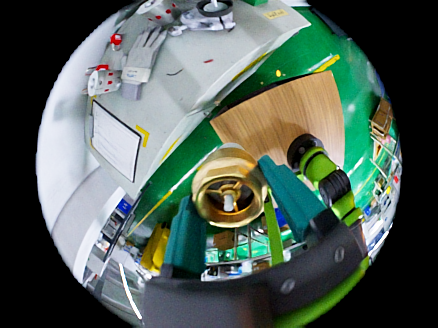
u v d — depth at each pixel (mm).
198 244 77
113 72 129
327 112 279
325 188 201
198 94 199
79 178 353
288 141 372
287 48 577
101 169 598
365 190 1338
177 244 62
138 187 375
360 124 702
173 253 55
